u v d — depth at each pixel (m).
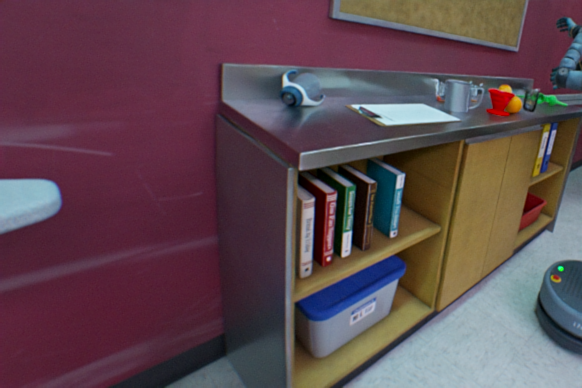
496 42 1.879
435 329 1.406
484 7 1.703
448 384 1.180
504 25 1.895
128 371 0.852
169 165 0.828
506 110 1.577
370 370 1.166
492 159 1.375
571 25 1.504
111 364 0.814
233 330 0.995
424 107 1.271
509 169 1.530
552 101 1.973
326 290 1.063
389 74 1.325
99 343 0.783
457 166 1.220
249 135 0.796
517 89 2.214
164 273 0.877
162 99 0.780
